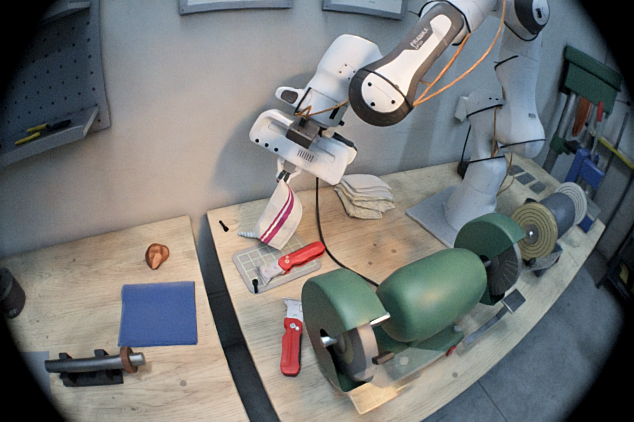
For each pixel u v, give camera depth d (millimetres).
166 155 664
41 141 353
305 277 666
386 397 346
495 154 658
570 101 1204
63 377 321
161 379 428
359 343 339
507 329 560
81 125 389
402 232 808
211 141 700
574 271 703
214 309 1093
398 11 663
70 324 455
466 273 429
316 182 841
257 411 1076
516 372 1205
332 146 569
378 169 1008
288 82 692
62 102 440
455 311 409
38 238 577
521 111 551
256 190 848
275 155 806
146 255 637
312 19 611
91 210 636
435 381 474
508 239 462
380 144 943
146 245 681
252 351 511
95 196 623
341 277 383
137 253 656
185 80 580
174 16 478
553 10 871
